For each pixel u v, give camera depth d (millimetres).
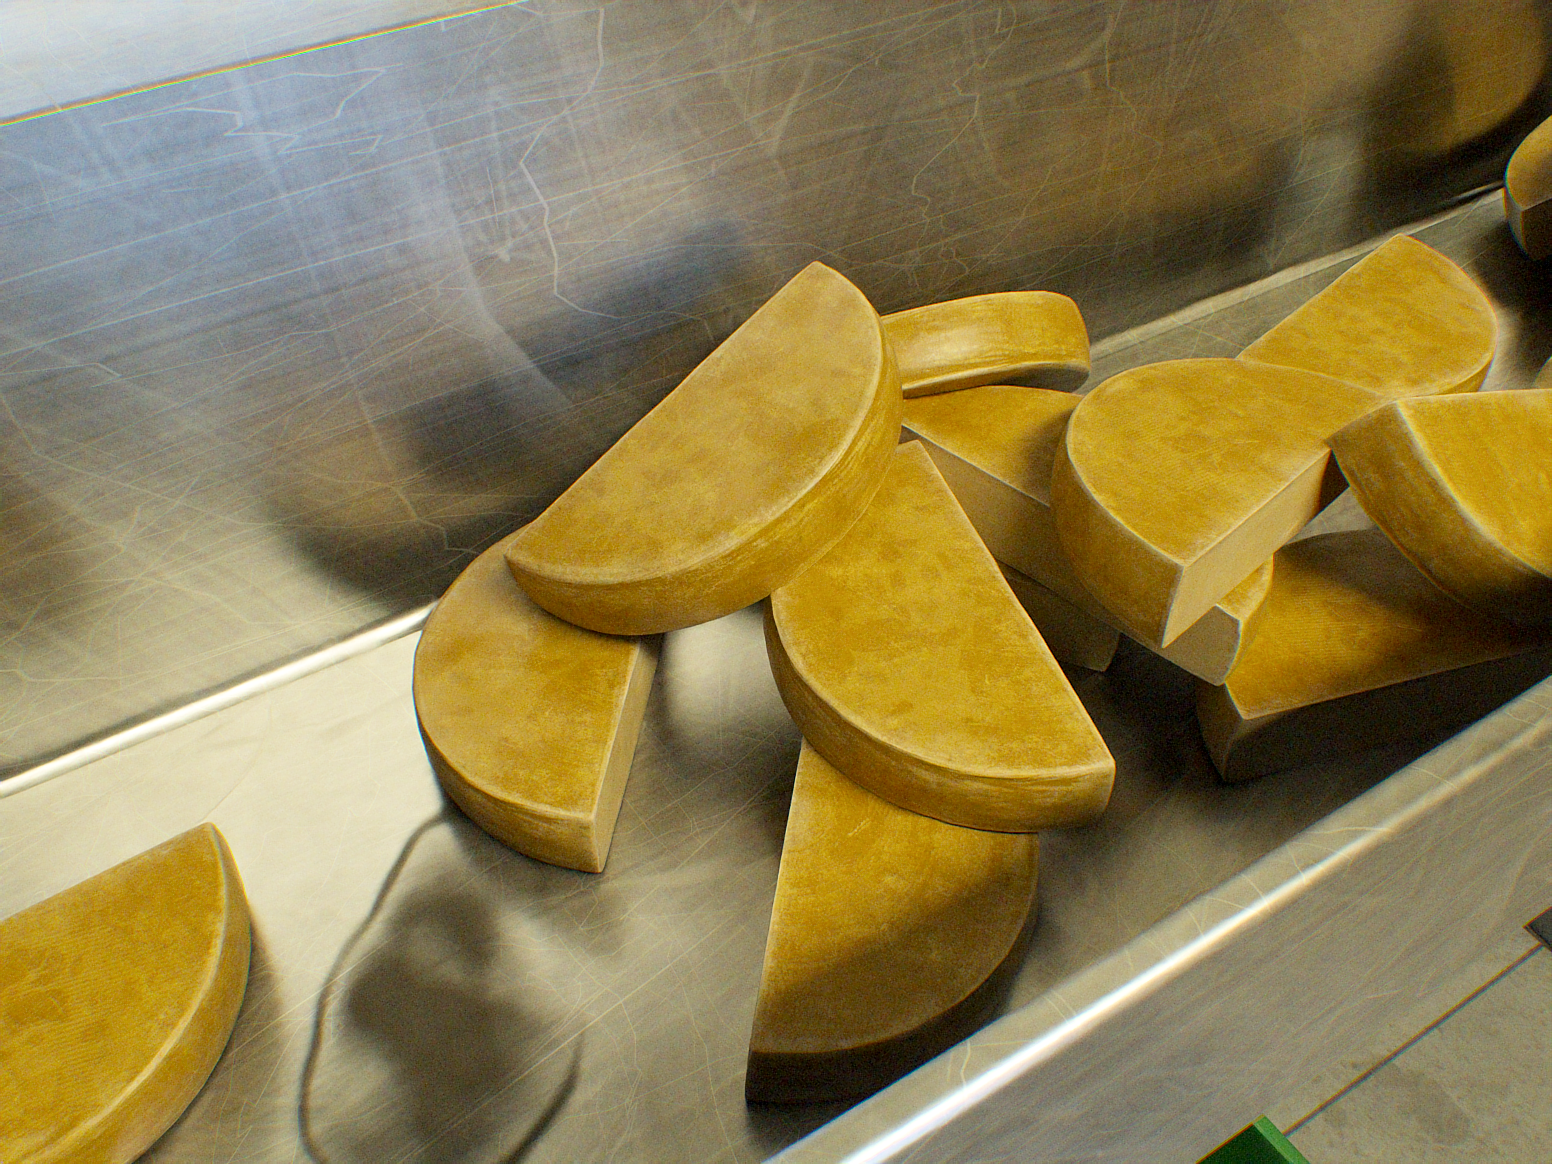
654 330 482
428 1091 367
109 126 360
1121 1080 192
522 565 428
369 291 420
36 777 437
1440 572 421
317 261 407
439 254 426
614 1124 361
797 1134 360
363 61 386
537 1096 366
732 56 445
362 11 393
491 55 404
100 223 371
